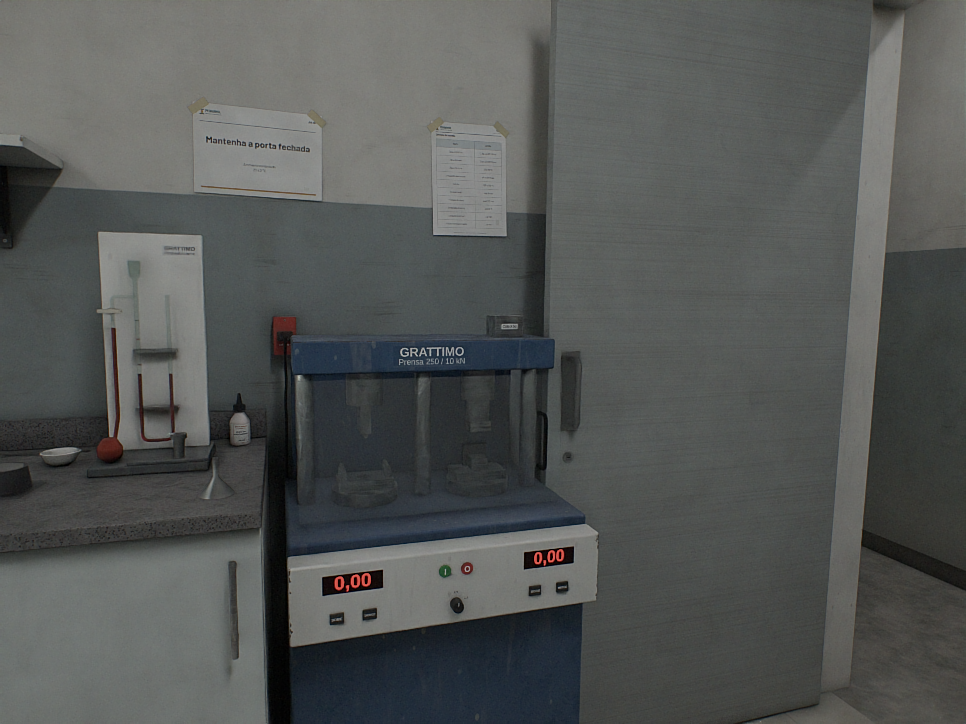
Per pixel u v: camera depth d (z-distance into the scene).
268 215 1.578
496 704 1.349
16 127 1.398
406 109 1.653
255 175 1.555
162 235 1.357
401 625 1.198
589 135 1.531
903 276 3.028
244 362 1.598
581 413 1.608
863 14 1.741
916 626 2.470
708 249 1.671
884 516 3.154
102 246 1.325
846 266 1.821
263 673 1.117
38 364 1.460
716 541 1.785
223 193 1.537
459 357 1.384
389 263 1.683
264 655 1.122
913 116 2.963
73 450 1.363
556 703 1.395
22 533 0.961
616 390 1.632
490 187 1.743
